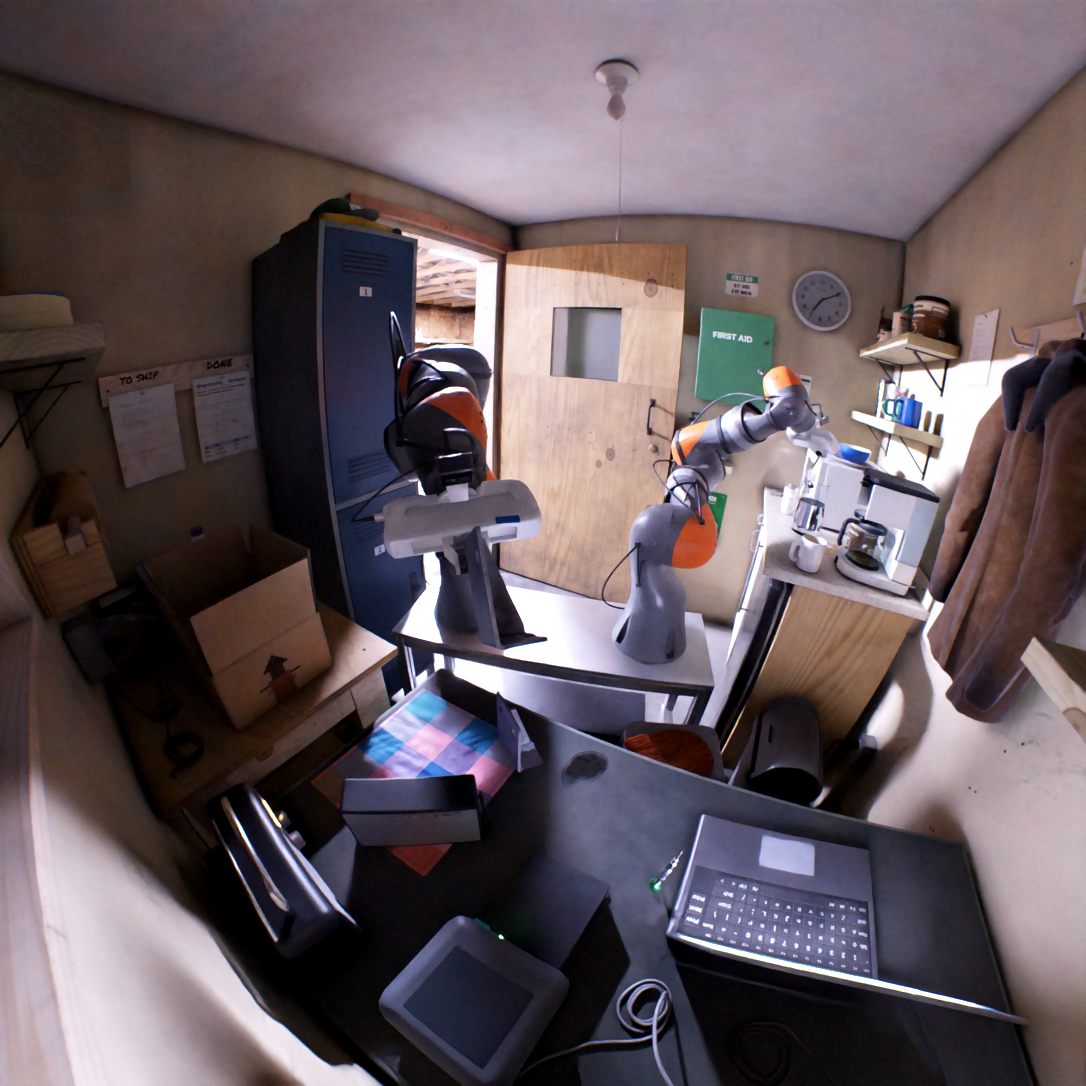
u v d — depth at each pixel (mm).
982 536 522
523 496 539
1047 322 398
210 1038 108
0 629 243
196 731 512
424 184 1393
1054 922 183
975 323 663
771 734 1047
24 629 255
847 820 495
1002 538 458
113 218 556
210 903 302
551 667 1150
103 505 792
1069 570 293
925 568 928
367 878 444
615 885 461
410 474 620
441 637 1233
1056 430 312
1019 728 378
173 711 531
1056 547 308
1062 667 216
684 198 1406
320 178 1032
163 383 863
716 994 292
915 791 612
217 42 380
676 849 510
